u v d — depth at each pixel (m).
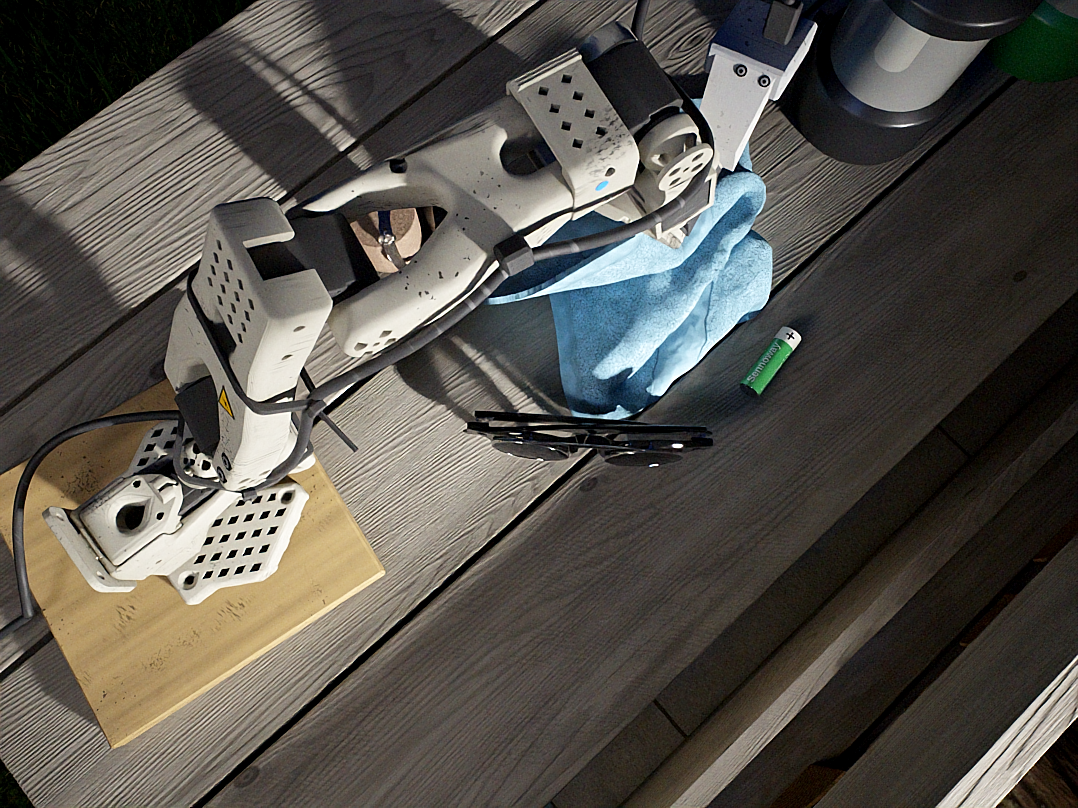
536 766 0.480
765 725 0.697
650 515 0.514
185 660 0.475
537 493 0.516
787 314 0.544
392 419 0.525
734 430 0.526
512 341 0.537
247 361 0.300
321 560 0.489
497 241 0.305
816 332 0.542
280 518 0.478
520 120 0.315
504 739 0.483
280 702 0.486
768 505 0.516
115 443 0.502
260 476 0.380
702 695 0.986
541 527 0.511
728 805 0.848
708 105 0.371
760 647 0.999
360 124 0.570
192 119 0.569
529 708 0.487
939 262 0.554
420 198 0.321
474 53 0.590
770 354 0.524
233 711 0.484
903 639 0.887
